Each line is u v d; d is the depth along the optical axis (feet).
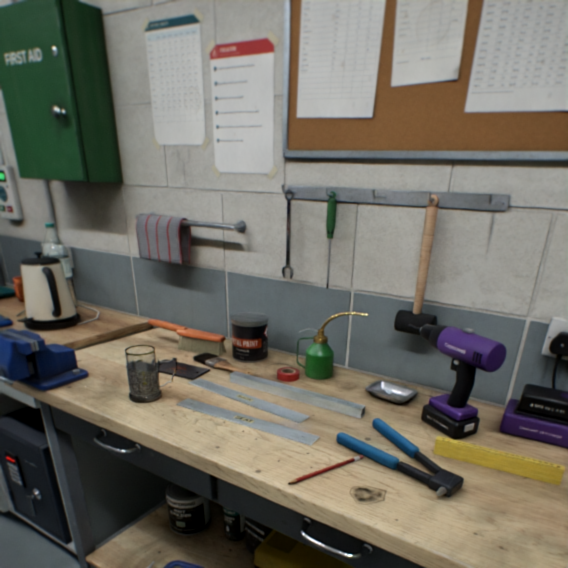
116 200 5.300
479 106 3.122
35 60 4.511
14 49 4.610
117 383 3.937
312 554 4.377
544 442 3.266
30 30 4.407
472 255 3.511
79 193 5.589
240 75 3.967
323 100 3.648
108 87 4.725
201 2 3.922
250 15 3.743
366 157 3.620
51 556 6.105
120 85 4.684
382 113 3.458
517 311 3.486
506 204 3.259
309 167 3.941
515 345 3.581
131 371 3.513
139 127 4.748
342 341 4.388
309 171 3.954
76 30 4.333
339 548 2.866
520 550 2.291
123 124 4.845
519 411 3.303
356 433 3.304
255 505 3.148
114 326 5.408
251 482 2.800
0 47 4.706
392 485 2.747
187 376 4.082
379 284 3.987
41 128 4.817
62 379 3.853
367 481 2.775
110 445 3.637
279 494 2.706
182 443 3.090
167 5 4.106
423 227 3.626
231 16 3.828
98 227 5.628
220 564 5.009
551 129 2.966
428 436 3.304
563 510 2.592
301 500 2.626
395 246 3.796
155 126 4.631
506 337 3.595
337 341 4.417
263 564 4.407
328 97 3.619
